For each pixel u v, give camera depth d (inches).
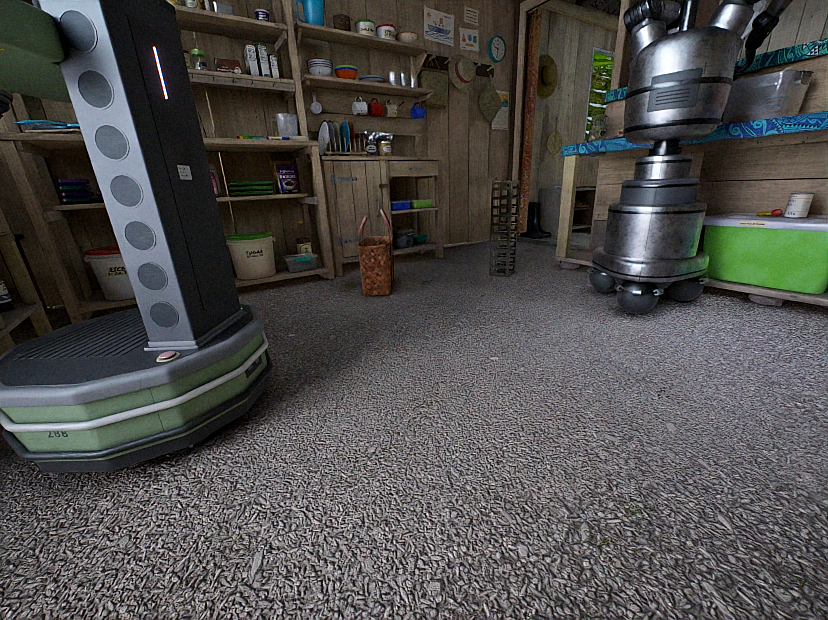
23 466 34.87
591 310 69.29
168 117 31.92
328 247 99.18
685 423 36.84
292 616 21.63
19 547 26.70
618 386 43.84
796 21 149.28
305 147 91.09
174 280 32.63
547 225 164.81
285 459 34.30
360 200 102.85
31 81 30.67
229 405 36.56
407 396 43.67
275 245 108.37
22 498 31.11
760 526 25.86
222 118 93.00
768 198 77.05
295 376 49.51
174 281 32.66
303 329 66.08
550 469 31.75
